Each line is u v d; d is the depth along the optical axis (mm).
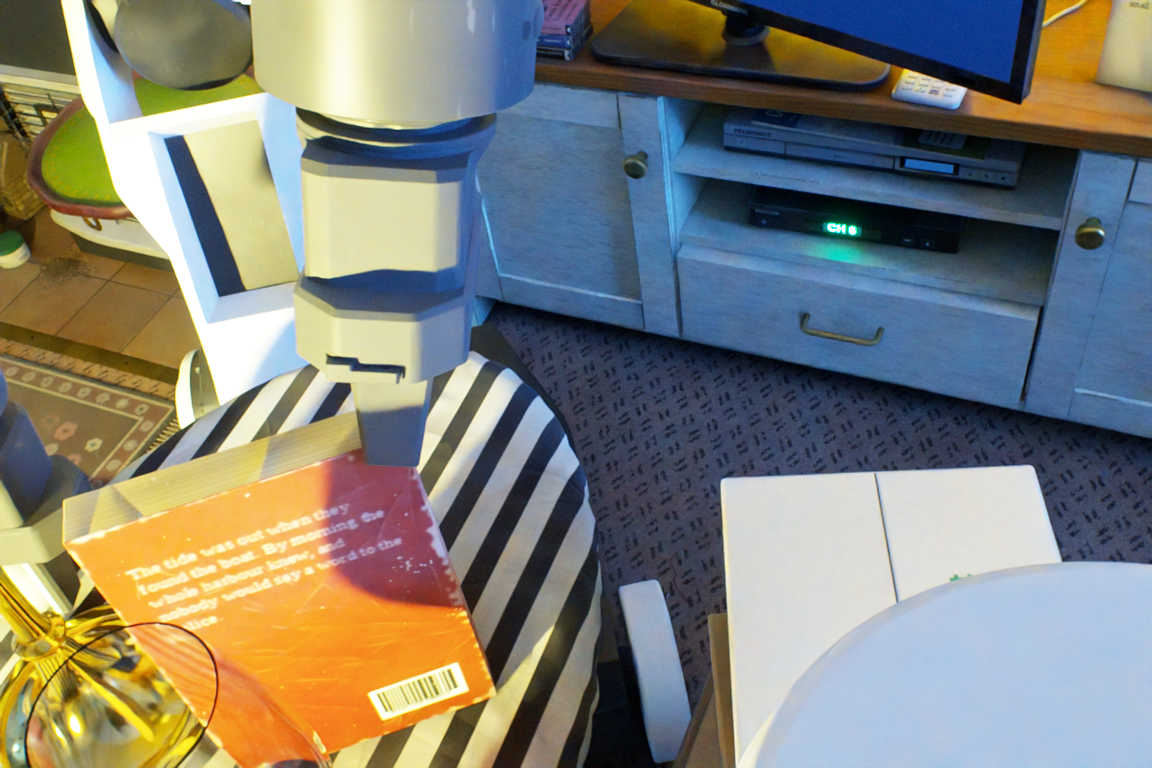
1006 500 447
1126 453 1540
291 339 915
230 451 427
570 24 1393
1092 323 1375
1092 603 245
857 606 424
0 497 543
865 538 444
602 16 1493
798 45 1352
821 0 1242
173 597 444
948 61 1176
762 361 1749
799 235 1544
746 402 1696
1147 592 247
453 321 354
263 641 479
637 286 1671
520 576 611
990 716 222
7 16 1724
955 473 459
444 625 510
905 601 248
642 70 1390
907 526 445
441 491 659
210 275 941
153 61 865
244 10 849
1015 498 447
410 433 409
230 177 908
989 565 428
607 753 1268
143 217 868
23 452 558
